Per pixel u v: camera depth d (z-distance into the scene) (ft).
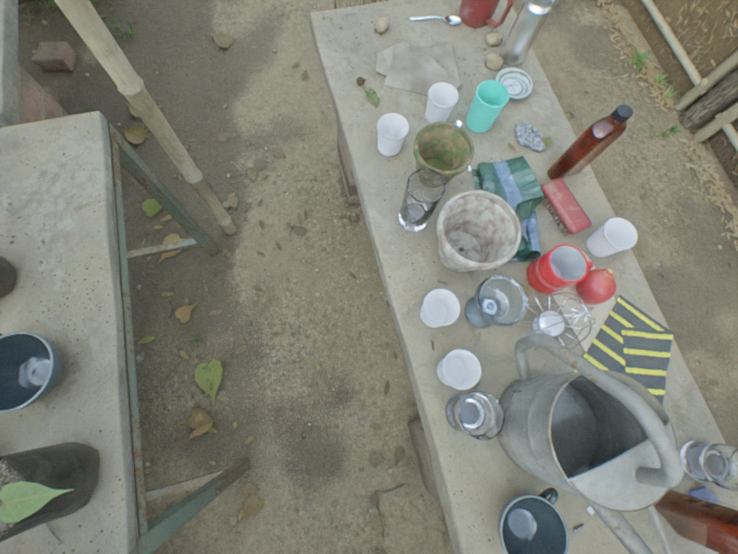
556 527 2.140
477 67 3.334
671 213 5.424
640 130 5.837
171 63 5.791
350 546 3.987
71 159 2.422
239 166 5.301
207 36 5.982
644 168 5.639
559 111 3.233
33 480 1.483
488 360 2.559
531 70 3.358
